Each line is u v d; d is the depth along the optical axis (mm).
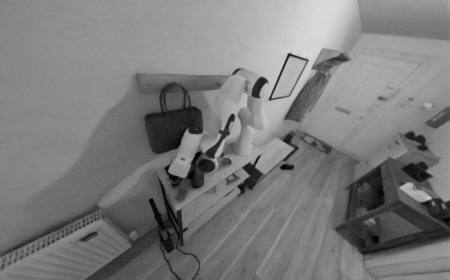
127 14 384
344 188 2193
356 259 1378
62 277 699
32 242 542
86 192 615
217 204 1424
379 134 2628
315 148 3074
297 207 1735
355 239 1544
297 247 1361
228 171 909
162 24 449
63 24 324
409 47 2093
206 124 916
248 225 1439
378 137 2651
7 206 452
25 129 380
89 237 646
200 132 561
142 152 695
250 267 1164
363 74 2544
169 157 857
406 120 2332
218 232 1331
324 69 1900
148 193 927
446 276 931
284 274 1170
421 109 2169
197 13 499
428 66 2014
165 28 461
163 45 485
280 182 2026
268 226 1472
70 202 591
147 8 404
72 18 327
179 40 511
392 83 2322
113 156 602
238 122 1208
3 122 348
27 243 569
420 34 1877
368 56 2428
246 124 936
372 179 1955
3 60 299
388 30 2008
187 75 598
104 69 418
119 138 573
